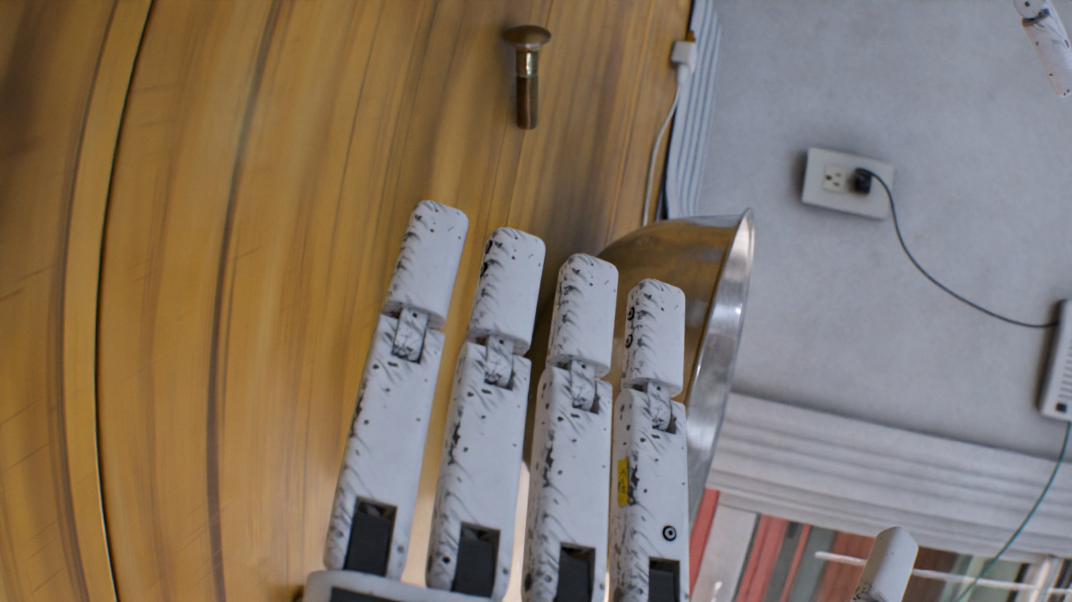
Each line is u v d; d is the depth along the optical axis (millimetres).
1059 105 738
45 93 94
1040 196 761
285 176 181
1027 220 771
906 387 842
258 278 180
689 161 744
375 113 216
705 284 327
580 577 121
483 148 299
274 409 197
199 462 166
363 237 228
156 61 123
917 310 832
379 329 129
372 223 231
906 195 827
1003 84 765
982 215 793
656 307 163
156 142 131
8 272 95
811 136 863
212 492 172
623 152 511
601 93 433
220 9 137
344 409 237
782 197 882
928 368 830
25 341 102
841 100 846
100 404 128
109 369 129
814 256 873
